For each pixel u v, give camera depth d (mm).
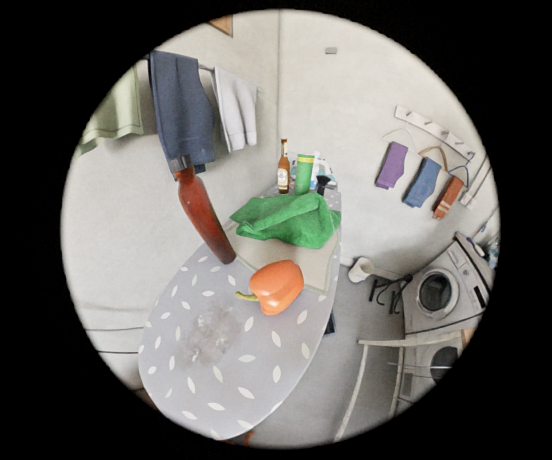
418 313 454
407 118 229
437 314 263
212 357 93
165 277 275
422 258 613
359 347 530
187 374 61
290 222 277
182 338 102
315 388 343
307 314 155
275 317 152
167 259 279
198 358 86
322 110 439
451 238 354
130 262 158
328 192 516
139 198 162
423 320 369
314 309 161
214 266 216
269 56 215
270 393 63
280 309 136
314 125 521
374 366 370
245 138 348
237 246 260
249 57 168
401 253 728
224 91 172
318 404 238
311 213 294
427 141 232
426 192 352
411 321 482
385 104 255
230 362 93
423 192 367
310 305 167
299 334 132
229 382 69
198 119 169
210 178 364
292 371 89
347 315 760
